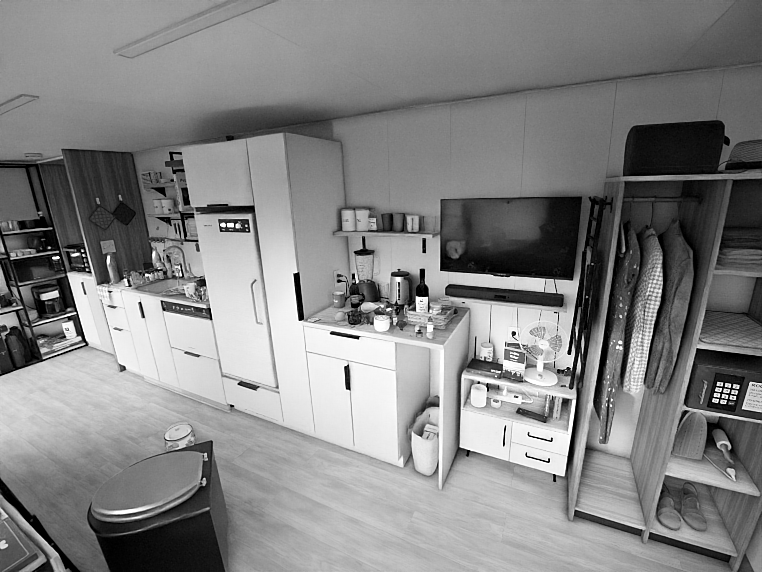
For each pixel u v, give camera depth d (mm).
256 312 2206
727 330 1397
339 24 989
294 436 2454
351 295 2257
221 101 1739
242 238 2143
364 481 2047
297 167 1940
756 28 1044
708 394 1321
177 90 1519
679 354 1428
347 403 2115
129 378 3324
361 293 2314
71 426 2619
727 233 1262
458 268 2019
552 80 1594
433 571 1534
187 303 2577
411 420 2198
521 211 1787
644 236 1458
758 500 1340
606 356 1741
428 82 1577
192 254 3338
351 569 1557
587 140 1702
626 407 1931
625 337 1661
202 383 2797
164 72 1290
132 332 3115
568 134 1731
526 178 1871
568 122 1718
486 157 1935
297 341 2170
